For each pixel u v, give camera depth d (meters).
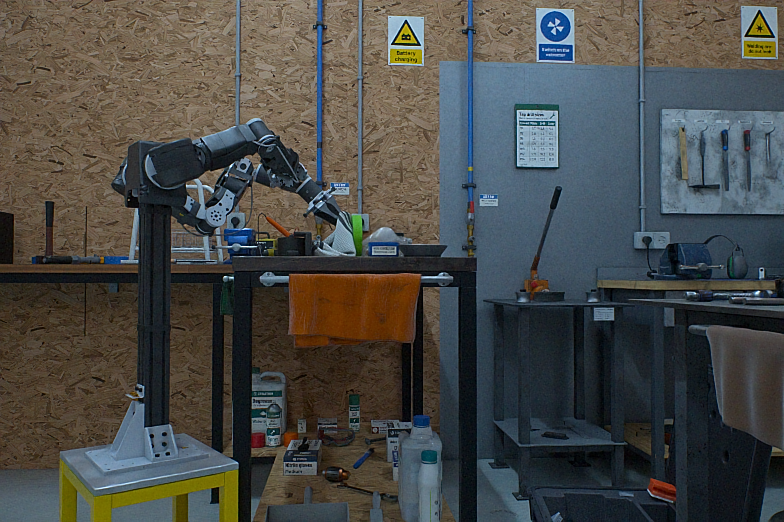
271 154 1.598
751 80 3.392
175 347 3.127
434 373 3.224
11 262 2.915
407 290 1.533
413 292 1.537
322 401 3.177
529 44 3.301
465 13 3.279
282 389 2.910
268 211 3.177
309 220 3.192
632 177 3.328
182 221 1.788
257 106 3.185
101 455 1.550
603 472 3.016
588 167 3.311
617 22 3.341
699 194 3.333
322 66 3.215
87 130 3.118
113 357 3.103
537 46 3.302
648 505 2.158
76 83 3.119
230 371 3.145
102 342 3.101
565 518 2.269
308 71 3.209
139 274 1.593
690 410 1.413
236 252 2.614
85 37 3.127
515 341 3.260
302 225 3.189
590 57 3.325
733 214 3.367
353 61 3.228
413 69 3.251
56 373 3.081
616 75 3.334
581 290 3.293
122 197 3.124
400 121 3.240
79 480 1.452
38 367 3.075
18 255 3.079
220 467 1.500
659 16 3.360
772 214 3.371
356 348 3.196
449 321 3.236
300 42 3.209
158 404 1.566
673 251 2.713
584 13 3.328
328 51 3.219
